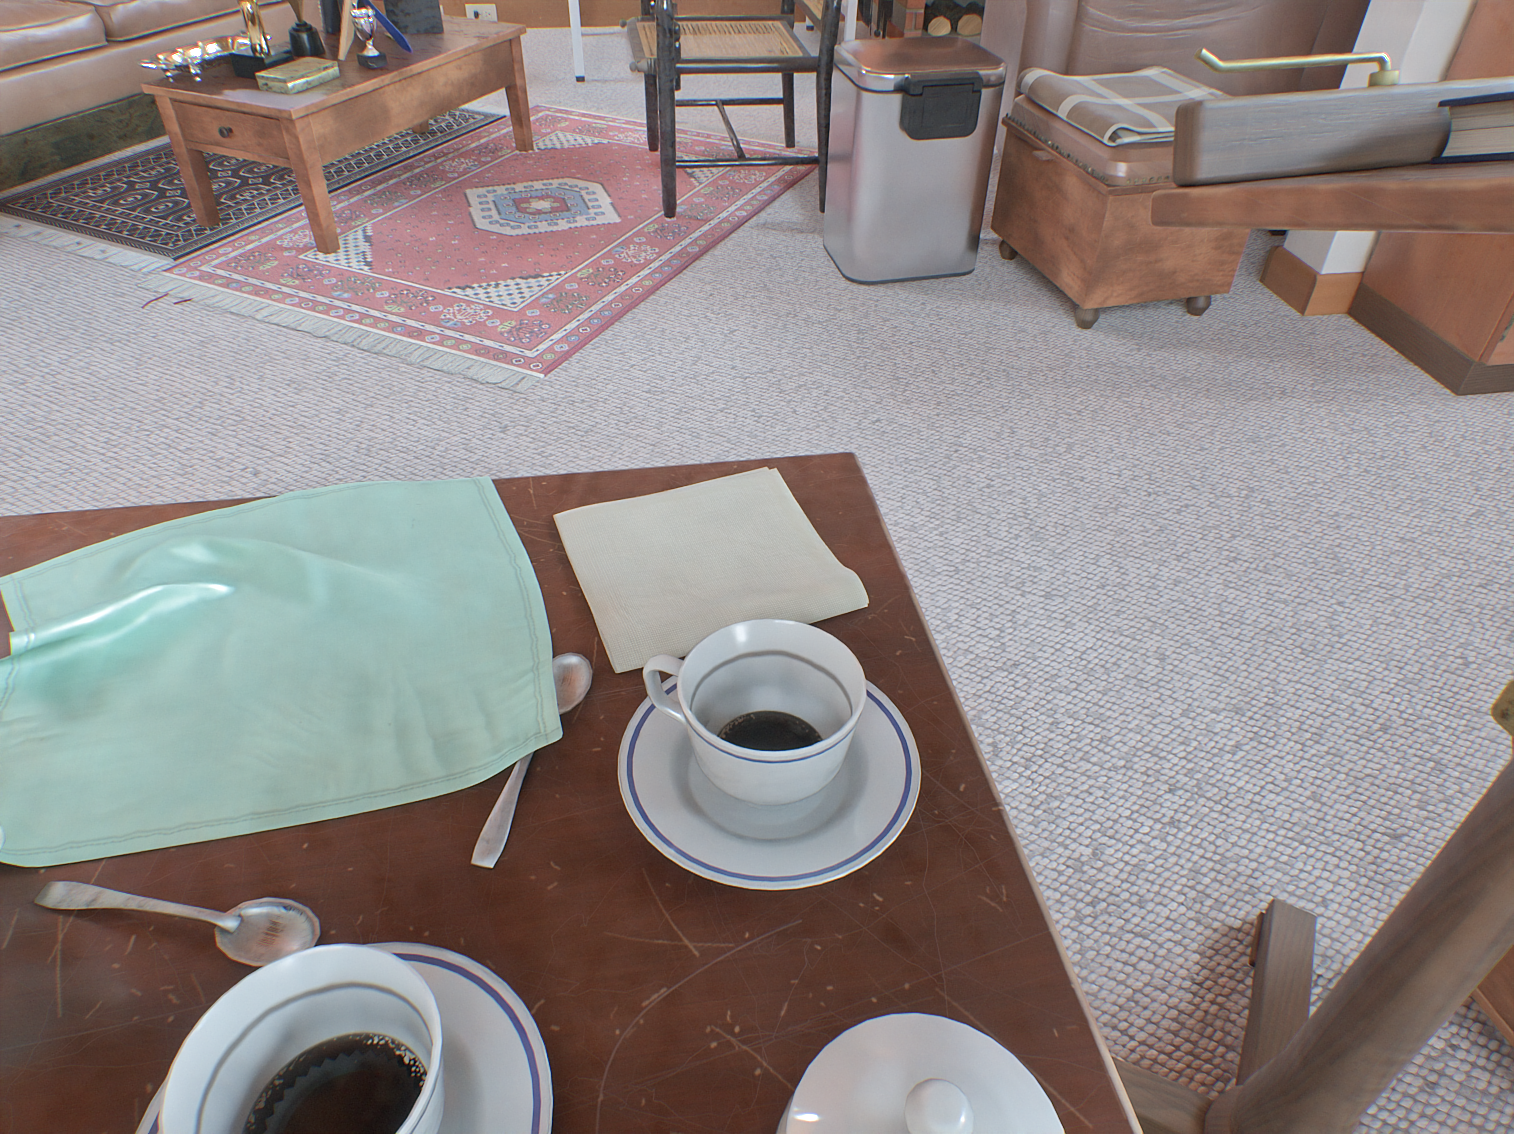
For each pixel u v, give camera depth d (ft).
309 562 1.905
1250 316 7.323
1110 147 6.399
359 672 1.766
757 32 8.745
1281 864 3.797
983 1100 1.009
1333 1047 2.338
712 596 1.904
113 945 1.375
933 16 13.045
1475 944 1.966
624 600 1.882
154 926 1.397
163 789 1.570
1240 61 1.399
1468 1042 3.291
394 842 1.506
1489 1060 3.247
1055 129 6.872
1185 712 4.375
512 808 1.530
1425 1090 3.173
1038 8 7.516
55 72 8.990
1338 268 7.190
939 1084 0.946
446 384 6.427
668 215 8.543
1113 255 6.713
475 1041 1.227
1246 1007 3.371
